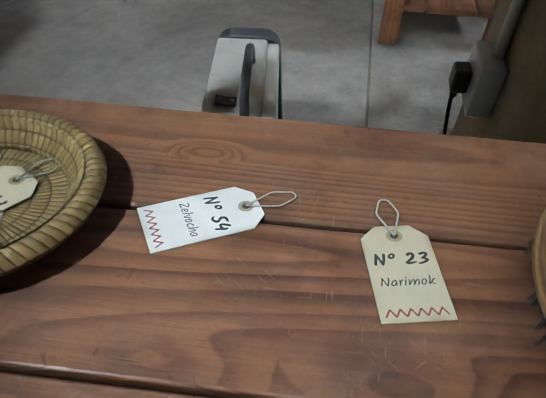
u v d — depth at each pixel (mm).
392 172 423
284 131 455
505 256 366
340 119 1295
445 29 1629
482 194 409
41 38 1518
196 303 332
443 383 301
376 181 415
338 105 1335
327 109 1322
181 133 449
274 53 915
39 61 1434
